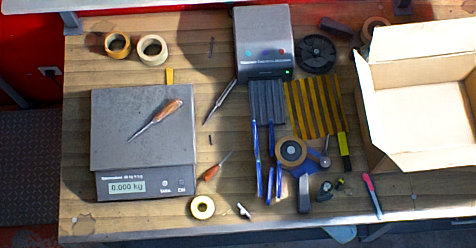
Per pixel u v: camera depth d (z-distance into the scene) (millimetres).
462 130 2080
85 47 2190
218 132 2081
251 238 2610
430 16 2238
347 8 2248
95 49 2188
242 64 2016
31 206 2755
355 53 1766
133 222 1975
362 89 1723
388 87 2119
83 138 2073
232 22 2227
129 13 2236
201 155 2053
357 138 2075
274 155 2038
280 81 2112
